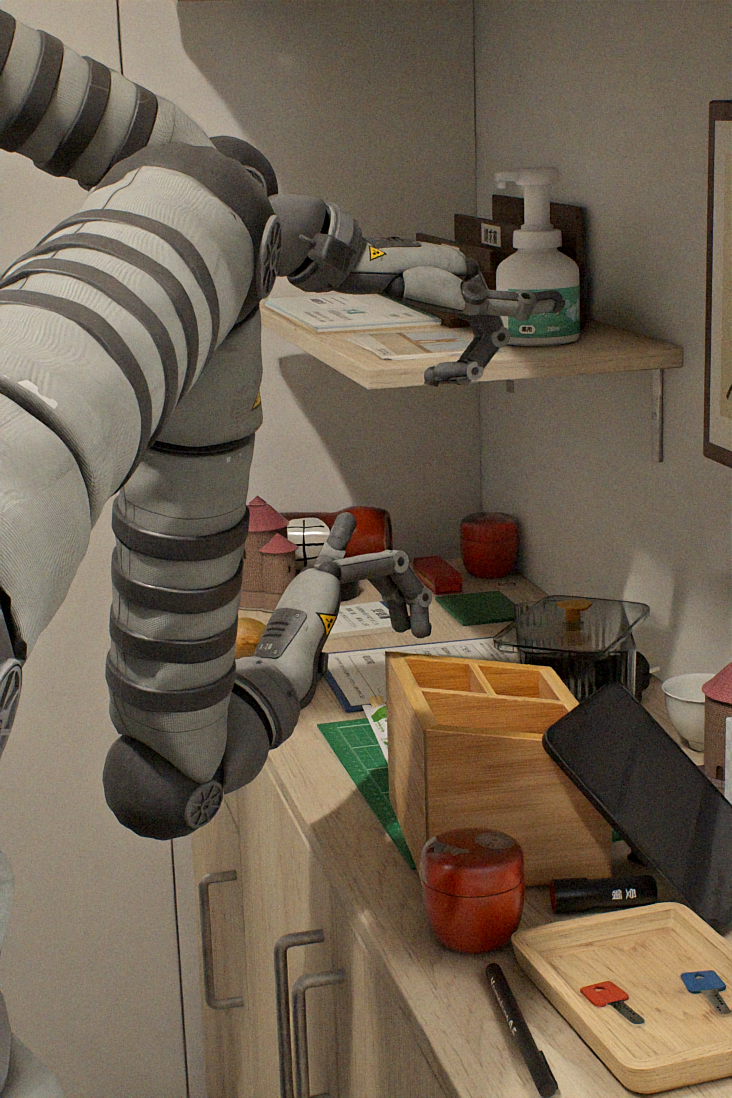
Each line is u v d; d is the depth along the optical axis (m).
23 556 0.617
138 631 1.040
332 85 1.907
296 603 1.203
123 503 1.022
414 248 1.267
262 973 1.577
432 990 1.049
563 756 1.135
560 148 1.708
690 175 1.427
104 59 1.842
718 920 1.104
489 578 1.925
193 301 0.805
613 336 1.542
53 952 2.066
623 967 1.050
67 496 0.650
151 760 1.095
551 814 1.165
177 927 2.110
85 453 0.676
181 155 0.894
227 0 1.804
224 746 1.105
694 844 1.128
